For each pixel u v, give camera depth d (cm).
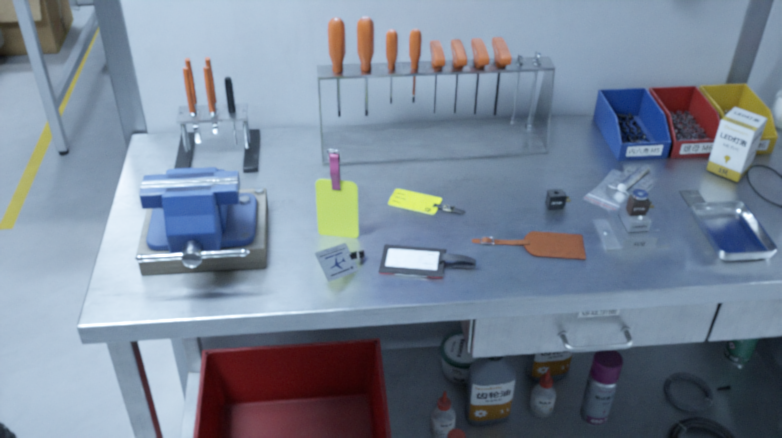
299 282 127.2
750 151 147.1
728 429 184.7
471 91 164.6
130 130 162.0
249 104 161.3
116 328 120.0
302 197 145.1
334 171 127.3
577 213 142.2
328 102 162.8
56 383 218.8
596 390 177.9
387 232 137.4
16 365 223.7
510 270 130.0
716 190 148.1
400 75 146.7
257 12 149.6
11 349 228.4
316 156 155.7
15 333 233.3
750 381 196.1
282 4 149.1
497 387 176.6
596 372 175.5
